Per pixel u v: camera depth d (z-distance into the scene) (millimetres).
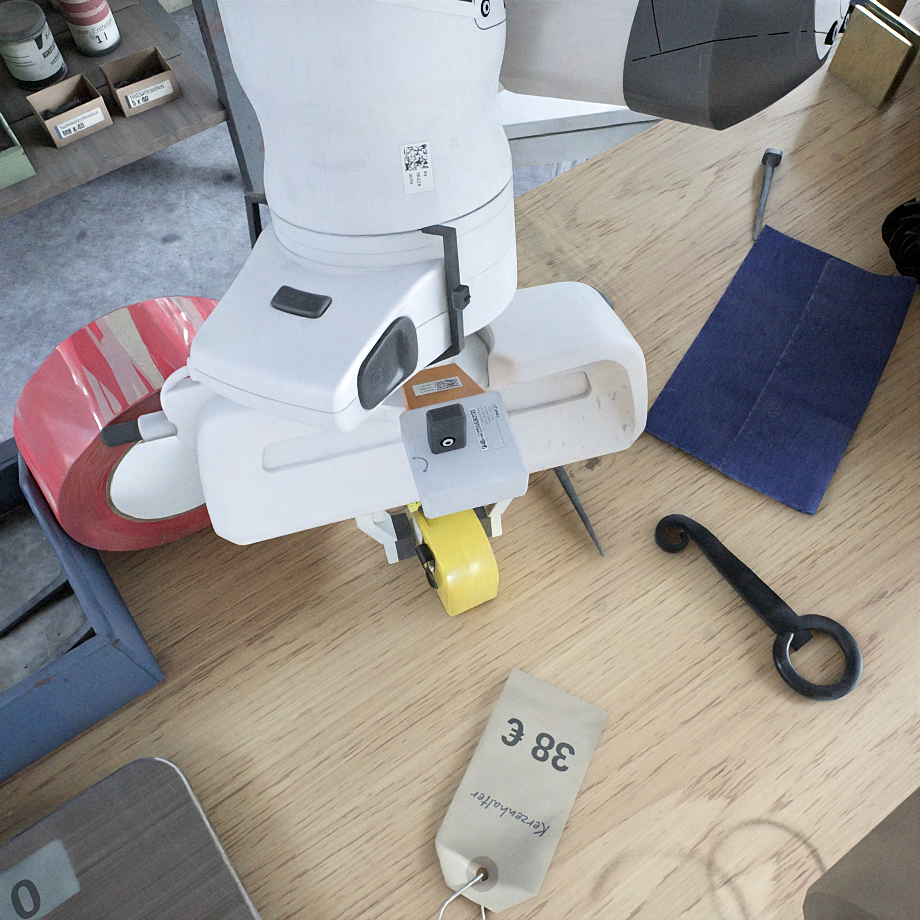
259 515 368
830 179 579
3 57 1582
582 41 284
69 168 1534
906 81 627
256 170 1744
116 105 1612
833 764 400
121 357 356
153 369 354
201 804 389
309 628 428
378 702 412
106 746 401
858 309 524
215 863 361
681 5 258
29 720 362
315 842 382
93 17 1610
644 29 269
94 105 1540
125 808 371
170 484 436
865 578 444
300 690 414
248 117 1636
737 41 260
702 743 404
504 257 306
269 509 368
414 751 401
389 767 398
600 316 361
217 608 433
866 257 547
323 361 267
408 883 375
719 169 583
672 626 431
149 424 342
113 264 1694
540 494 465
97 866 360
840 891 224
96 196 1780
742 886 376
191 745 401
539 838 381
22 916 351
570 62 294
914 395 498
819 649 426
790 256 545
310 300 279
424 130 258
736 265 543
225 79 1546
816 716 411
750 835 386
